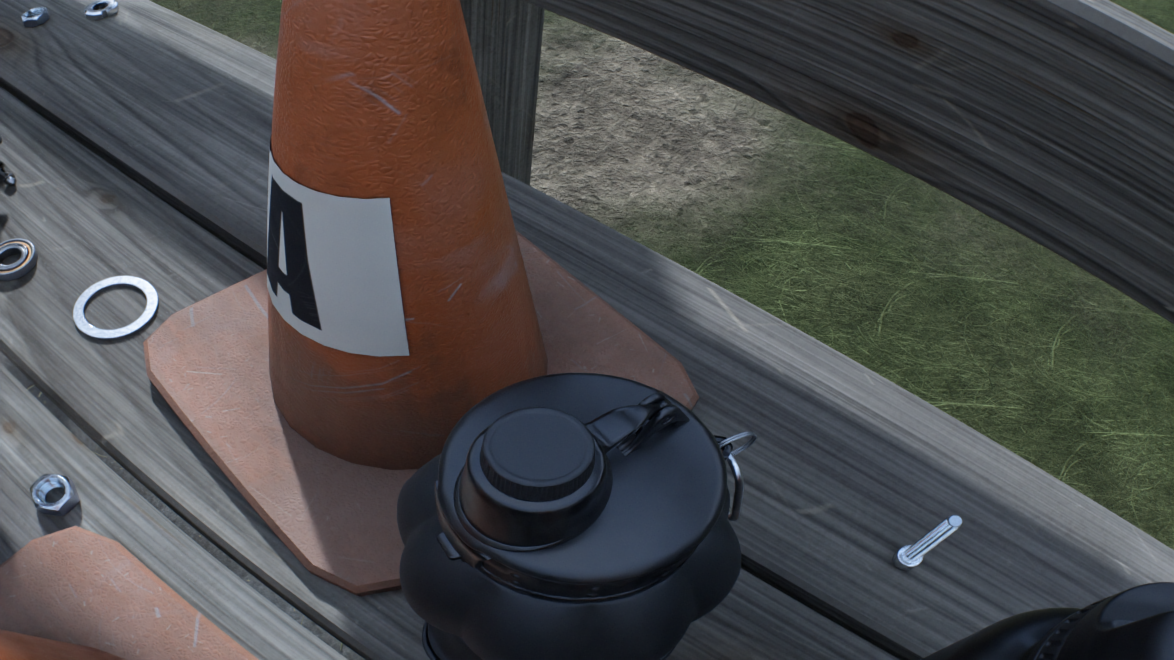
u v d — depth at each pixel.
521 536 0.218
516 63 0.714
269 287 0.374
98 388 0.456
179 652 0.366
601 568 0.226
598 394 0.255
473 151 0.308
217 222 0.531
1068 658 0.162
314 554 0.401
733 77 0.453
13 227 0.519
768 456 0.459
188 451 0.439
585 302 0.494
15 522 0.406
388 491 0.422
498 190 0.338
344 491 0.421
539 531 0.216
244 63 0.620
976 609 0.412
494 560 0.233
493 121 0.750
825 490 0.449
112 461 1.083
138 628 0.371
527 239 0.521
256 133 0.576
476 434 0.246
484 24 0.646
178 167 0.554
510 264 0.370
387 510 0.417
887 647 0.414
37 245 0.511
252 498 0.416
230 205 0.537
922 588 0.419
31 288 0.492
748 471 0.453
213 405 0.442
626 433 0.227
